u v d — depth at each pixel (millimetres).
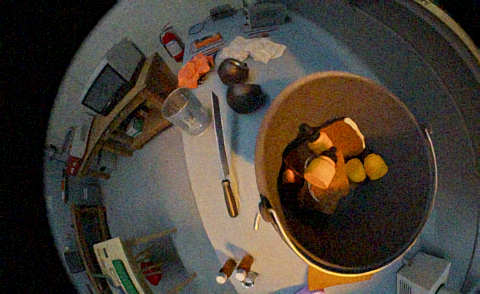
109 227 1110
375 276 335
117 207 1188
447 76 101
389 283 321
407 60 203
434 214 286
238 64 408
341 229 267
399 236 141
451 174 199
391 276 328
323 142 278
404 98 303
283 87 460
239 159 413
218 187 399
